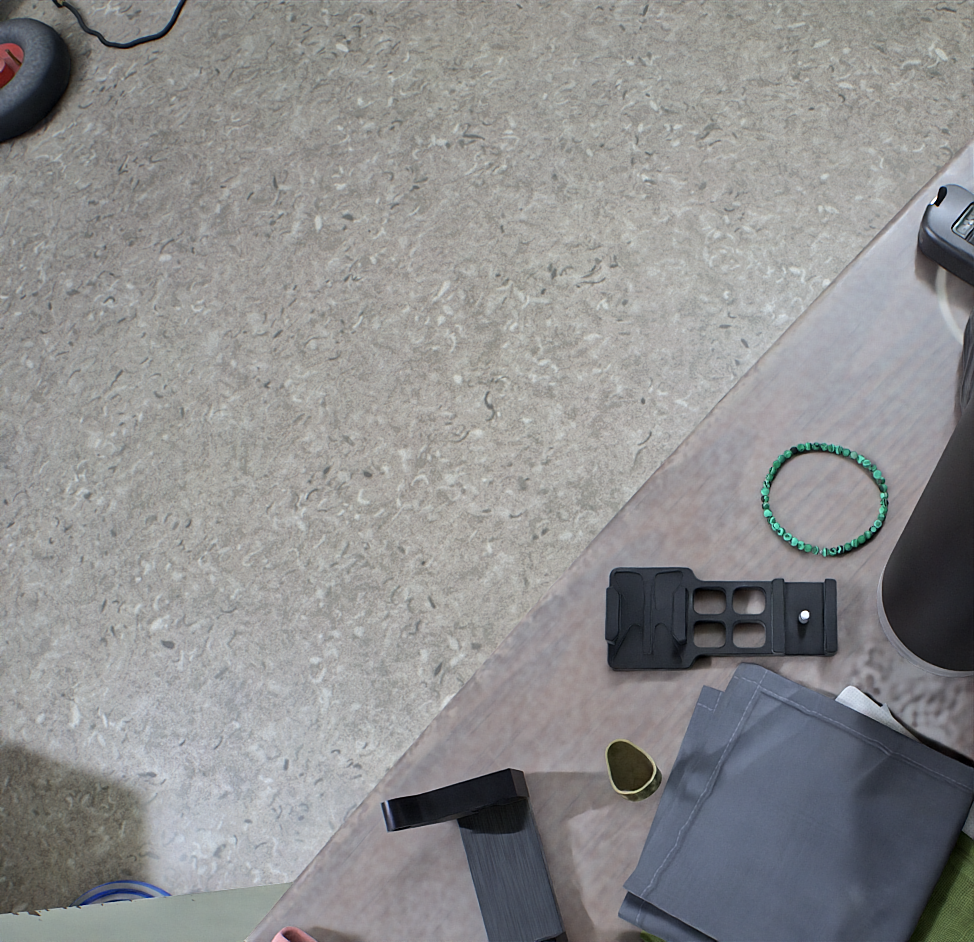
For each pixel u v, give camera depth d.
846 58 1.327
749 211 1.293
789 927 0.371
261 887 0.909
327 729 1.201
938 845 0.373
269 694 1.207
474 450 1.248
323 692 1.208
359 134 1.314
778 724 0.388
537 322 1.272
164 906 0.736
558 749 0.394
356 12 1.346
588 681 0.397
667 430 1.251
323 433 1.253
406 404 1.257
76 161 1.317
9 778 1.194
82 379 1.267
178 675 1.211
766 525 0.406
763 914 0.372
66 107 1.331
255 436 1.253
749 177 1.300
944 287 0.420
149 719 1.204
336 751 1.198
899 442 0.410
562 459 1.246
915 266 0.421
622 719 0.395
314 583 1.226
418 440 1.251
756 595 0.402
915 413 0.412
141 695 1.208
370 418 1.255
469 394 1.259
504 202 1.297
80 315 1.281
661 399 1.256
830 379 0.414
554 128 1.313
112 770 1.195
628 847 0.389
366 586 1.225
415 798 0.360
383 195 1.300
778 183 1.299
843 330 0.417
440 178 1.303
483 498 1.240
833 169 1.302
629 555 0.404
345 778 1.193
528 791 0.392
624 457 1.246
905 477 0.408
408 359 1.266
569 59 1.329
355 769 1.195
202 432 1.255
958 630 0.320
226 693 1.208
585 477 1.243
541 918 0.377
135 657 1.215
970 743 0.394
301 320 1.275
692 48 1.330
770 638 0.394
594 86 1.322
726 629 0.395
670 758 0.393
